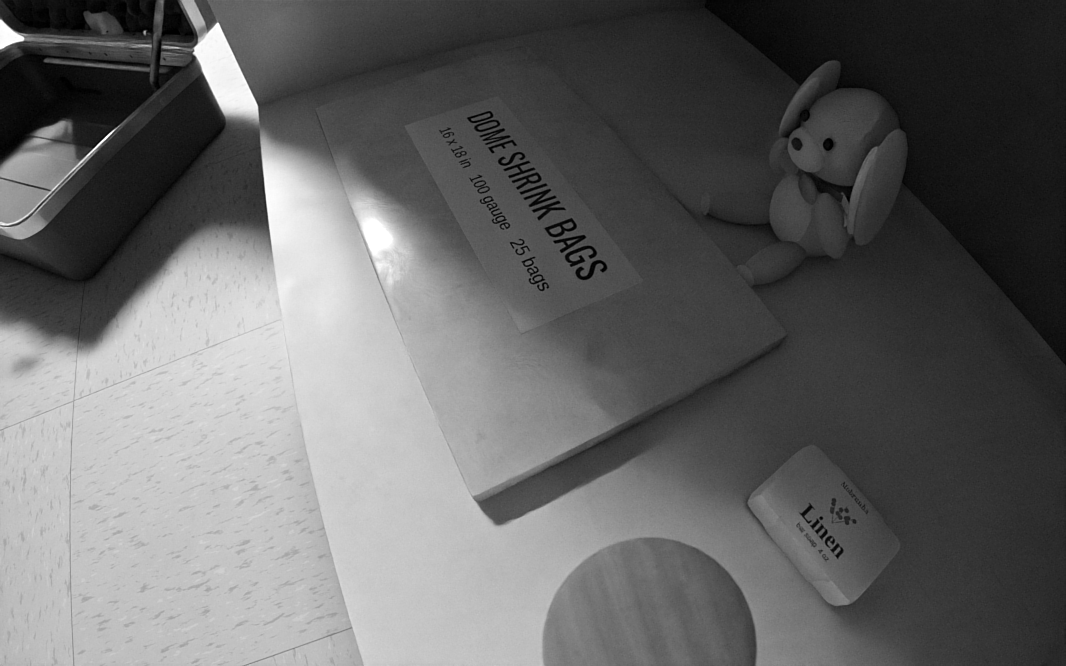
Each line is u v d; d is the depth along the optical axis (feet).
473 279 1.170
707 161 1.475
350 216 1.345
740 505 0.986
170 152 1.834
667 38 1.844
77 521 1.248
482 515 0.974
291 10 1.411
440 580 0.911
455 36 1.732
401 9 1.564
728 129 1.560
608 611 0.593
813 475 0.923
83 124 2.161
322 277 1.244
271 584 1.204
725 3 1.887
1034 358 1.164
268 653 1.121
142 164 1.723
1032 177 1.091
